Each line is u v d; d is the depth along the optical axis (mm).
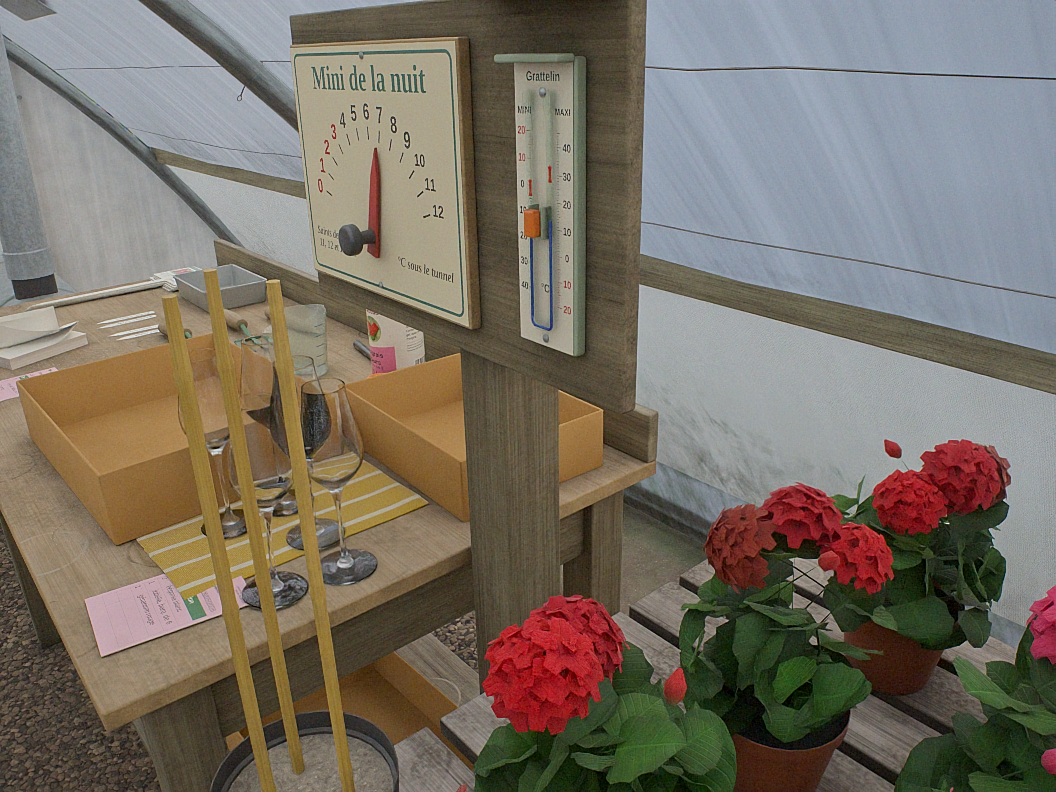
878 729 787
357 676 1549
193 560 895
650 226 1326
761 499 1999
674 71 916
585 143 577
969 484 709
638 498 2552
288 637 793
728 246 1223
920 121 765
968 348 1078
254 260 1943
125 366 1265
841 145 868
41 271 2398
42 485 1064
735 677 662
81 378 1225
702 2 782
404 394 1219
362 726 670
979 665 863
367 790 626
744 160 1002
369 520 969
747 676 627
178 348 447
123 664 746
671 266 1435
